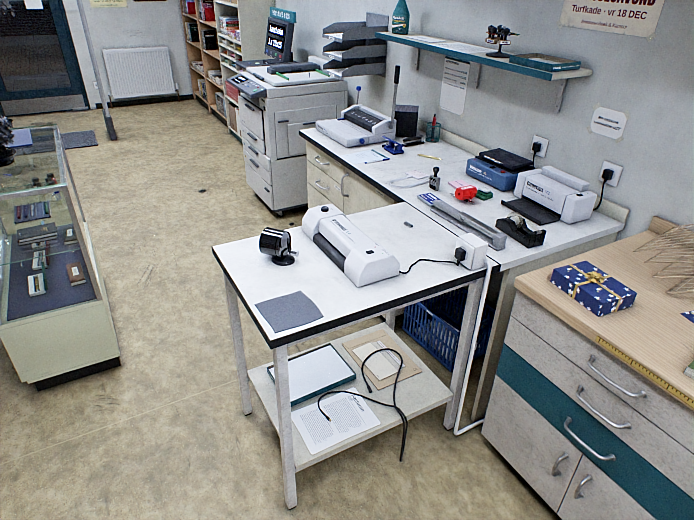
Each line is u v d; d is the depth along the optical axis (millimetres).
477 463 2023
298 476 1954
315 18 3896
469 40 2509
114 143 5316
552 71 1900
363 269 1529
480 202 2137
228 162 4904
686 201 1774
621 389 1323
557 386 1585
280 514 1819
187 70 6802
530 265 1812
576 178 2016
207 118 6208
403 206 2085
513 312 1682
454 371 1987
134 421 2166
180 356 2523
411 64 2972
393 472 1979
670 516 1334
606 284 1485
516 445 1846
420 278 1615
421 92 2954
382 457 2037
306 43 4143
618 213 2000
